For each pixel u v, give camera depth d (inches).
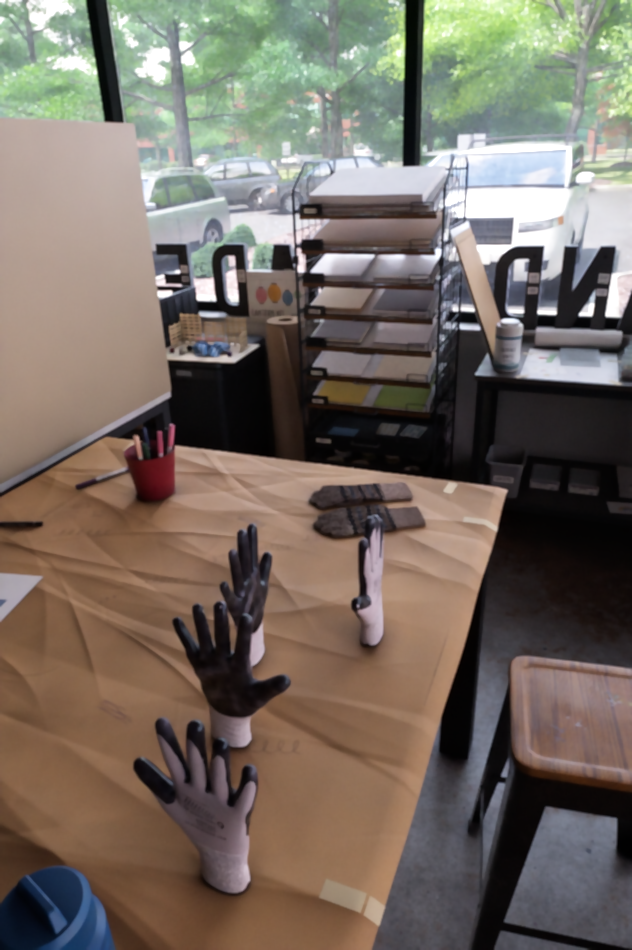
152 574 55.03
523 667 57.62
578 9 842.16
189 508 65.27
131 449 67.68
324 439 123.73
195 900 30.59
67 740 39.43
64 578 55.00
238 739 38.11
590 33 844.00
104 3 131.16
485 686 90.78
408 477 69.63
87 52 1114.75
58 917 20.12
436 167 110.03
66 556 58.10
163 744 28.47
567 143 371.04
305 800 35.13
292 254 135.53
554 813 73.08
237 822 28.39
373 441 120.16
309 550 57.45
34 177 74.78
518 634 100.22
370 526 42.09
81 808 35.21
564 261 117.19
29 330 77.05
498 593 109.67
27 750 38.87
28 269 75.73
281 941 28.85
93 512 65.29
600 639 98.50
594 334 114.92
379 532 43.86
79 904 20.82
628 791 46.98
